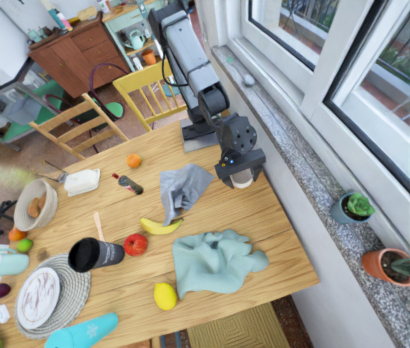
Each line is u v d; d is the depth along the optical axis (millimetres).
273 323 610
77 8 1784
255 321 625
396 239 215
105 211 638
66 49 1788
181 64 354
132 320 456
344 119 255
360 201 225
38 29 1816
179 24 323
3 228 1693
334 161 287
